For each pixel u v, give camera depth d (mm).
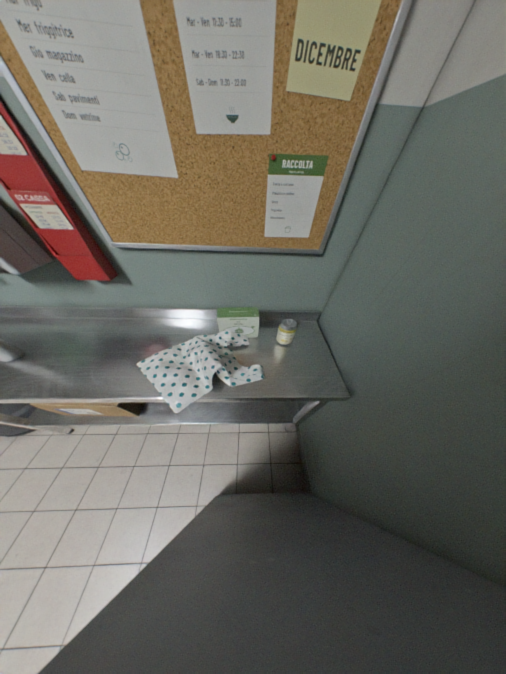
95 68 292
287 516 521
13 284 651
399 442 385
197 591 218
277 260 592
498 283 235
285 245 535
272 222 483
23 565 751
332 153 377
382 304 441
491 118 245
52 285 658
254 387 536
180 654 146
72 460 1027
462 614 178
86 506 889
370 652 144
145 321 753
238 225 488
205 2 252
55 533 820
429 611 182
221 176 404
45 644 628
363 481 503
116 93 312
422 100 334
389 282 419
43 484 945
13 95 322
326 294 715
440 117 311
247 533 399
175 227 489
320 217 475
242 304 752
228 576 246
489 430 242
